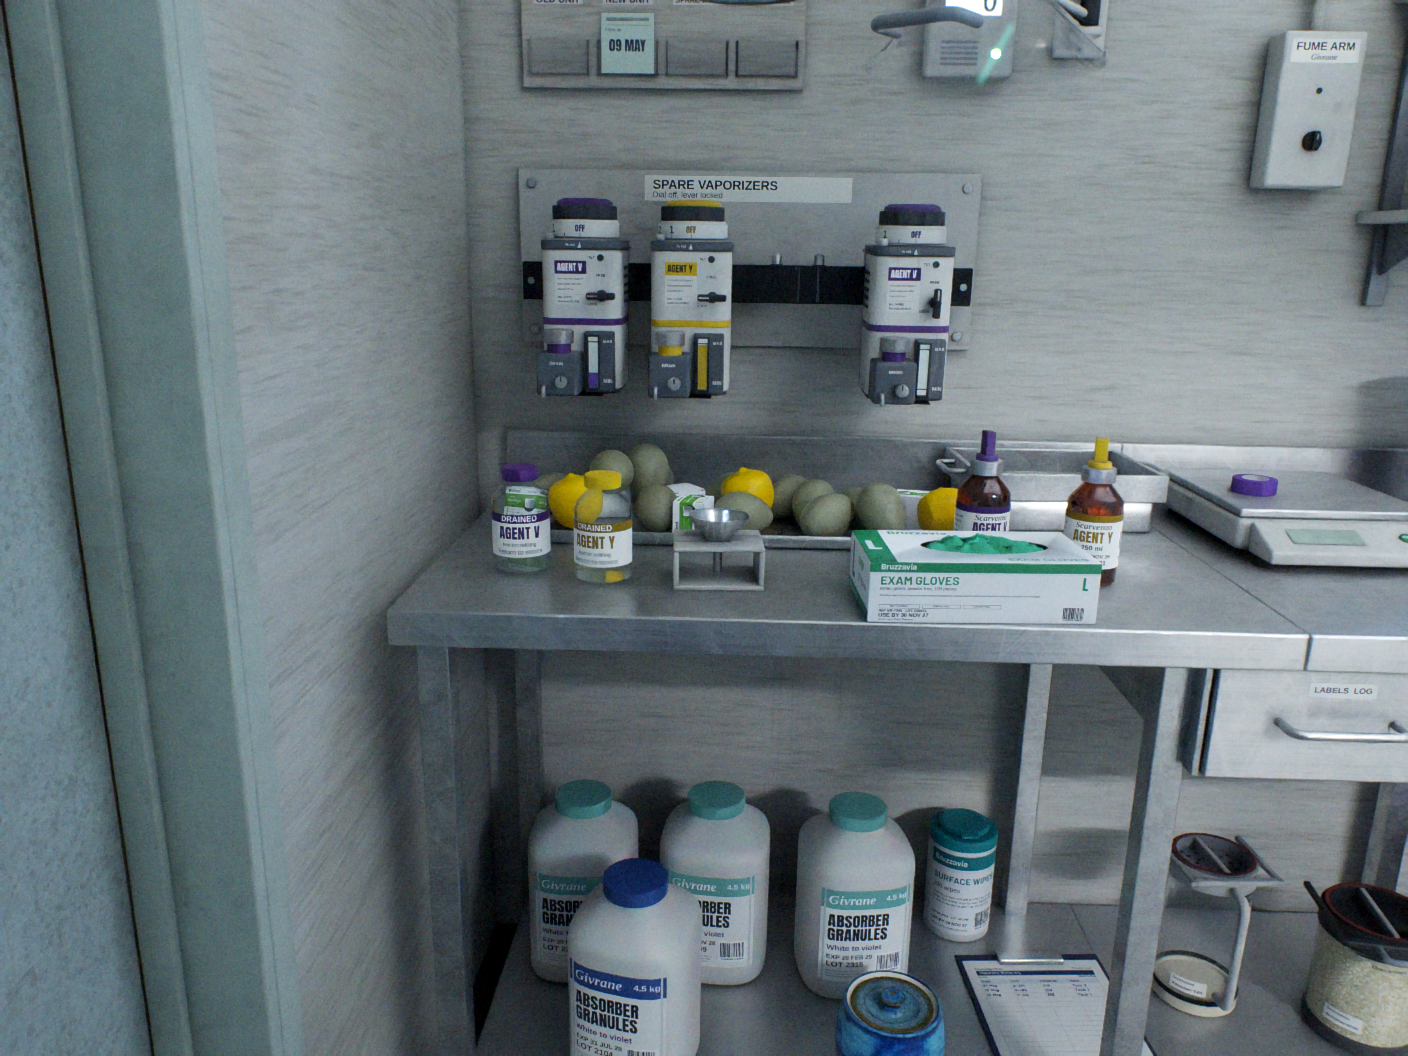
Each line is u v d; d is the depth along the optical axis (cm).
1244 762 111.9
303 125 97.9
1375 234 151.4
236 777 86.4
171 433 79.1
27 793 75.5
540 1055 143.5
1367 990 143.6
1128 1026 124.3
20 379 73.7
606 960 131.9
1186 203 152.1
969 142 151.2
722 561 127.6
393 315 124.3
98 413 77.7
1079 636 106.7
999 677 172.0
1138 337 157.2
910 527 140.5
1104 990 157.1
